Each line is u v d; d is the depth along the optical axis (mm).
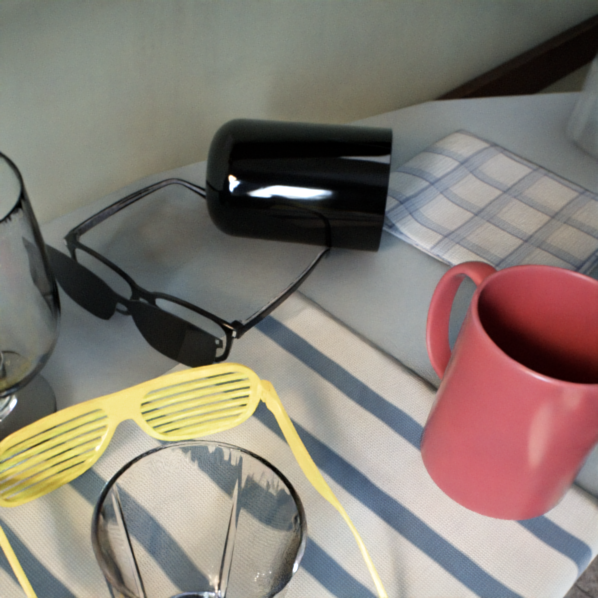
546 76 1036
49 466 384
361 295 513
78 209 537
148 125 600
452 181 591
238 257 524
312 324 490
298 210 488
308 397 454
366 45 740
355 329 493
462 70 899
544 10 959
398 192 567
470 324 364
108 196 549
